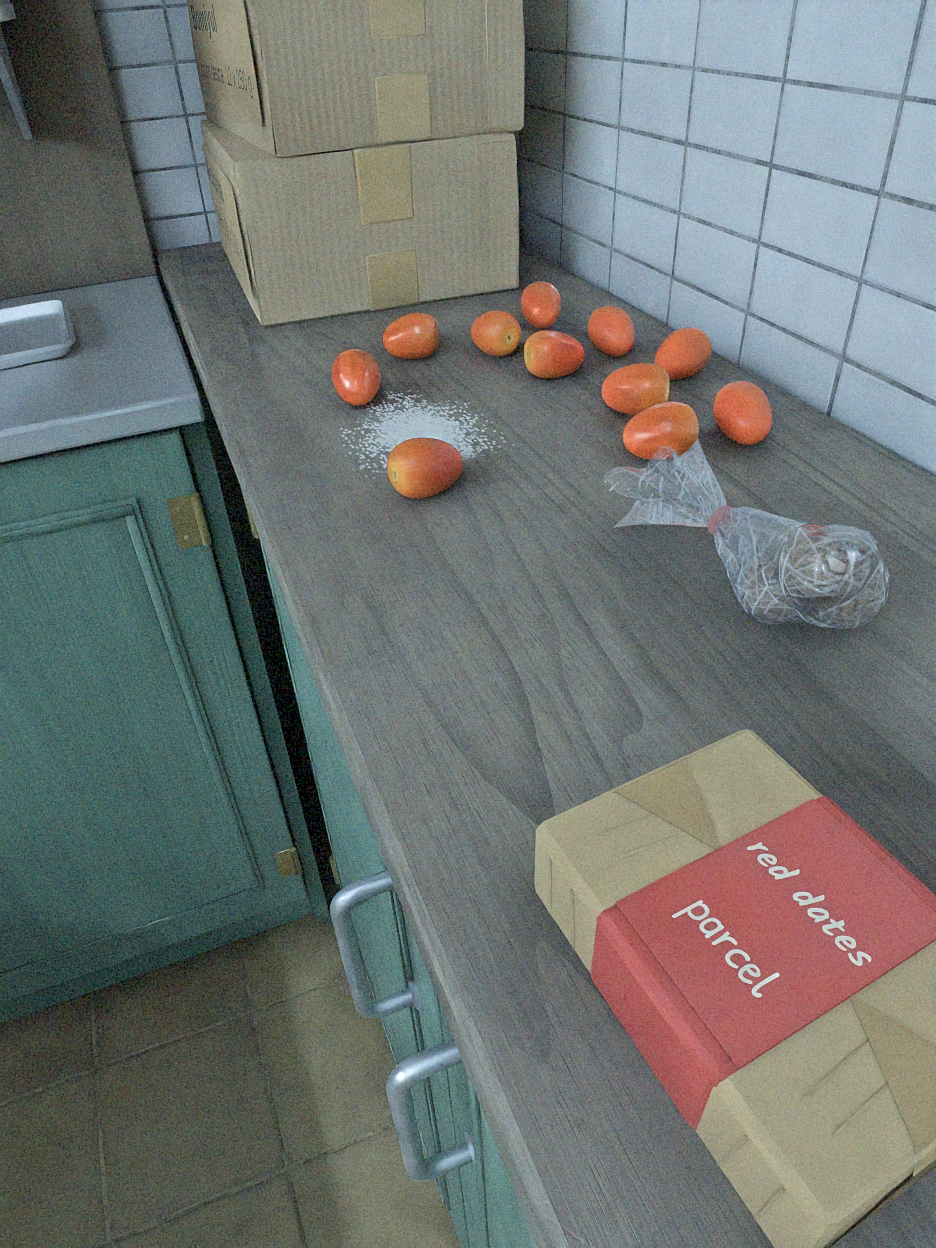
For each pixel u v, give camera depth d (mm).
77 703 771
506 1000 238
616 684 341
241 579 790
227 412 565
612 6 651
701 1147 205
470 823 288
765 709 326
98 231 866
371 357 557
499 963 247
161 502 694
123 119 851
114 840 887
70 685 757
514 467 489
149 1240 860
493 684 343
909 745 309
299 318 703
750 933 214
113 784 843
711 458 491
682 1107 207
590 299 730
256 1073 998
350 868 705
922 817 282
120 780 843
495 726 324
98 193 846
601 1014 233
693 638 362
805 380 568
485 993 239
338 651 363
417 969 443
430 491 451
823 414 534
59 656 735
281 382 604
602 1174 201
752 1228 191
